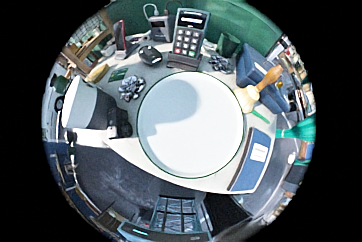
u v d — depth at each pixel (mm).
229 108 188
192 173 166
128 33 341
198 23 90
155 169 178
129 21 207
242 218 144
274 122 190
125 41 168
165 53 225
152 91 190
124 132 153
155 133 181
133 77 201
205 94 193
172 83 197
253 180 152
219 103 190
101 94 134
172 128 183
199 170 169
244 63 156
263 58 129
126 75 215
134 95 191
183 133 181
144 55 183
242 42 216
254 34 119
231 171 174
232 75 212
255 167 159
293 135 176
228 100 191
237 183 155
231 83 208
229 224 152
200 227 197
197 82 197
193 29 108
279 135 336
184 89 195
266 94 151
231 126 182
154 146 177
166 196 539
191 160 173
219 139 178
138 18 200
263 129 187
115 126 139
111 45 197
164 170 161
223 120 184
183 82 197
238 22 111
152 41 240
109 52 217
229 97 191
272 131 185
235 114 186
